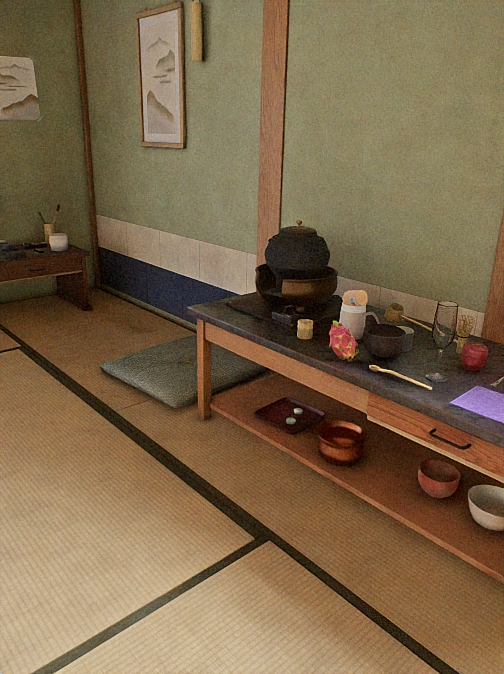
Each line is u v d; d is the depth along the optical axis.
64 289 3.739
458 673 1.191
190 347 2.785
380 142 2.029
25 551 1.506
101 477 1.836
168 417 2.234
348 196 2.191
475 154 1.774
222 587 1.402
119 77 3.271
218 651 1.229
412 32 1.846
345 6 2.017
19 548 1.516
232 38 2.491
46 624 1.285
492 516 1.460
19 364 2.703
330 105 2.162
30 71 3.374
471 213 1.826
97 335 3.112
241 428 2.164
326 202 2.282
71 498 1.728
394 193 2.030
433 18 1.782
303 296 1.916
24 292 3.726
